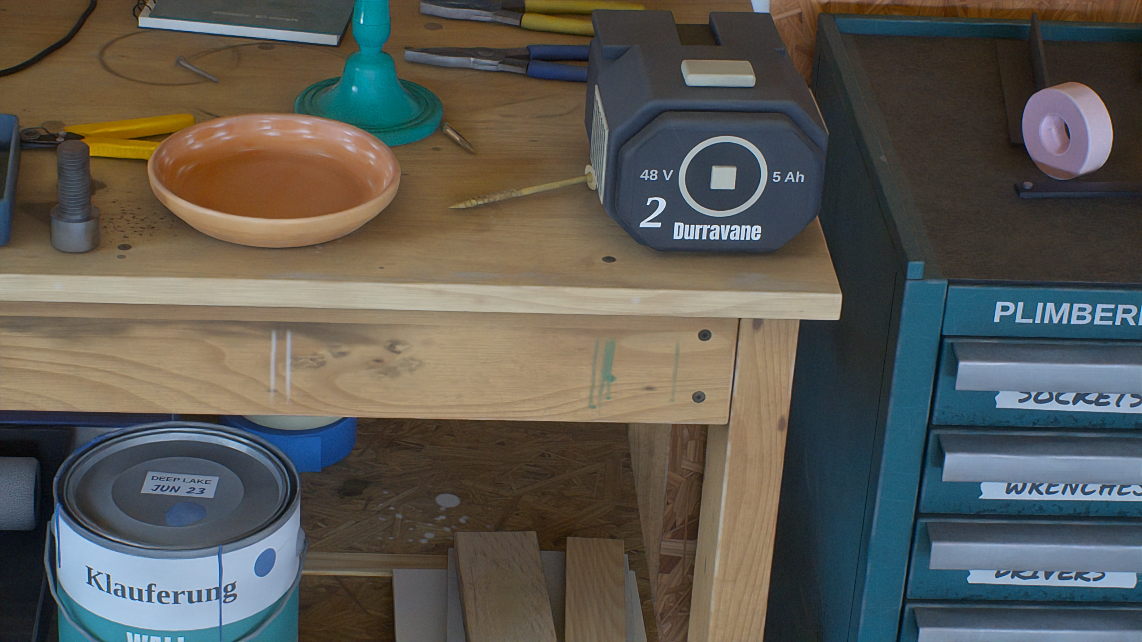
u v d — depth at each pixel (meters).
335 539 2.223
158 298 1.692
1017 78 2.207
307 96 1.905
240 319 1.725
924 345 1.927
